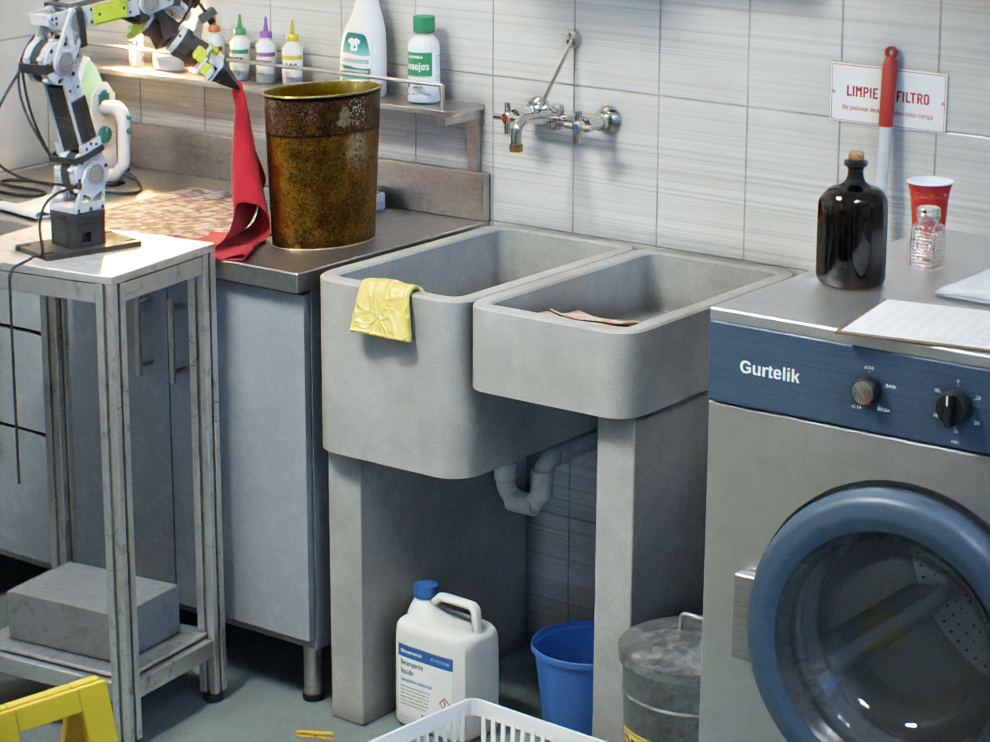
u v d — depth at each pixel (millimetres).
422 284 4984
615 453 4455
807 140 4739
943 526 3654
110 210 5320
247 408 4955
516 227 5166
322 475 4934
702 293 4908
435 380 4618
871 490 3737
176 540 5156
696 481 4615
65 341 5083
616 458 4455
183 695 5110
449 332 4584
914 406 3688
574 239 5069
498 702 5085
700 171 4898
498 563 5250
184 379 5045
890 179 4649
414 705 4921
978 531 3646
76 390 5246
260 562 5022
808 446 3819
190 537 5129
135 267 4658
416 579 5030
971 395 3627
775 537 3853
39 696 3533
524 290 4643
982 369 3608
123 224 5187
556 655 4922
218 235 5054
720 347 3874
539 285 4681
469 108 5140
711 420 3916
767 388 3837
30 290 4688
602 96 5000
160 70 5605
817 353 3771
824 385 3775
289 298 4828
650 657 4272
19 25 5704
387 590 4960
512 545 5281
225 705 5063
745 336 3842
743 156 4831
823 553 3809
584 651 4944
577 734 4293
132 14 4777
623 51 4948
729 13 4783
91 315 5171
